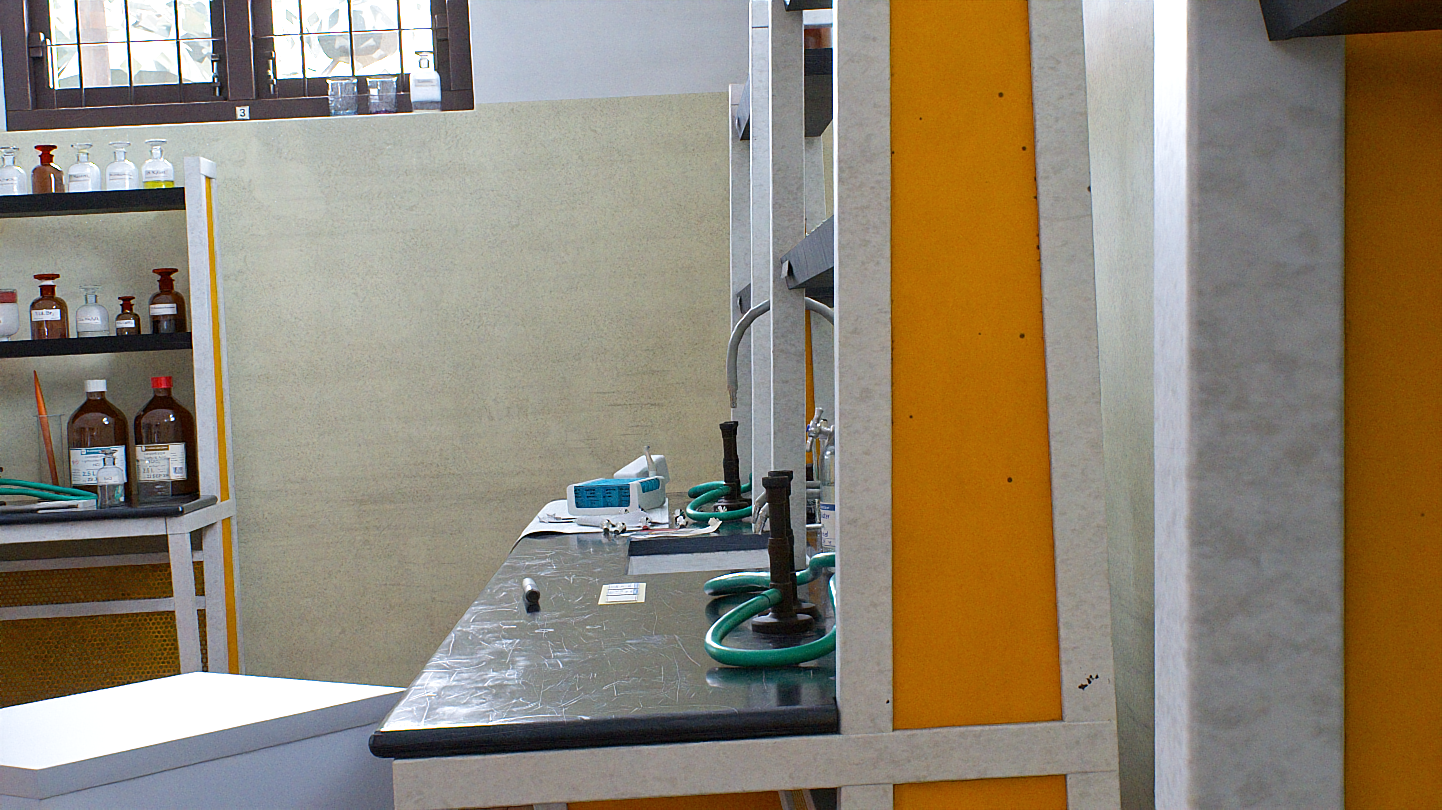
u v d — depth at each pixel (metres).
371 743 1.588
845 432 1.590
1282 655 0.532
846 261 1.587
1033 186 1.596
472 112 5.159
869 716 1.595
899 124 1.593
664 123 5.172
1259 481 0.531
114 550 5.161
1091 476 1.596
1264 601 0.532
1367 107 0.537
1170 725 0.551
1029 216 1.597
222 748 2.272
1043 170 1.589
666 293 5.182
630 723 1.590
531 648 1.995
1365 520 0.540
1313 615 0.532
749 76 3.404
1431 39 0.537
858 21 1.582
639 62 5.166
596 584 2.526
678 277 5.182
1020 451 1.601
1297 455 0.531
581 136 5.167
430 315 5.168
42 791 2.100
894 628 1.602
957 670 1.604
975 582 1.603
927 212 1.595
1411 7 0.486
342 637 5.181
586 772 1.590
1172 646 0.548
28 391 5.146
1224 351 0.530
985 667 1.604
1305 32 0.518
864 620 1.594
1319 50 0.529
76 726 2.343
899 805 1.605
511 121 5.162
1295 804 0.533
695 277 5.183
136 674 4.896
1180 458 0.538
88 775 2.141
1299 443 0.531
